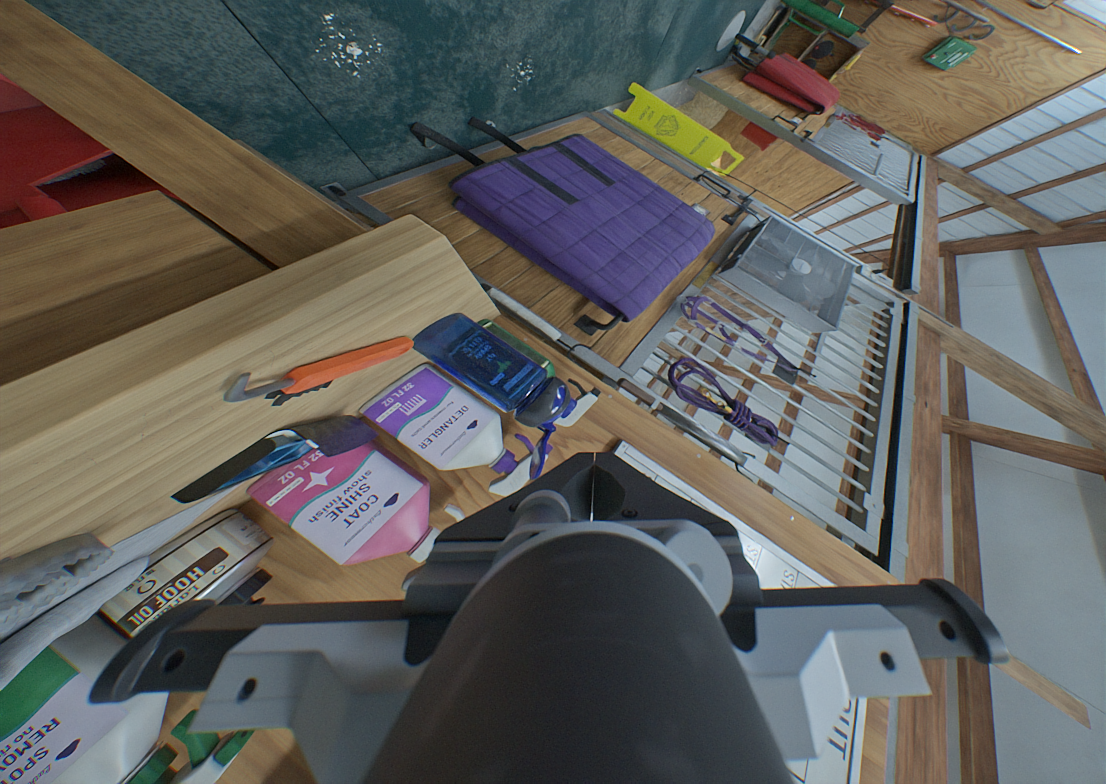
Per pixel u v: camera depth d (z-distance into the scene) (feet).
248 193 0.675
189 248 0.585
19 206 0.981
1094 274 8.651
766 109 7.493
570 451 1.635
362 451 1.227
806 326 3.687
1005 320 8.917
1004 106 8.119
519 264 3.126
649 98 5.691
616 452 1.656
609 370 2.774
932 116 9.053
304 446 1.074
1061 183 8.903
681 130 5.925
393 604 0.198
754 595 0.204
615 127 5.381
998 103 8.134
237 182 0.681
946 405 7.920
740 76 8.282
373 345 0.836
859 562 1.742
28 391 0.376
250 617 0.187
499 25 2.837
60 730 0.764
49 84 0.681
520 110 4.006
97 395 0.391
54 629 0.678
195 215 0.631
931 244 6.608
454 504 1.391
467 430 1.332
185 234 0.596
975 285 10.439
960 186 10.063
